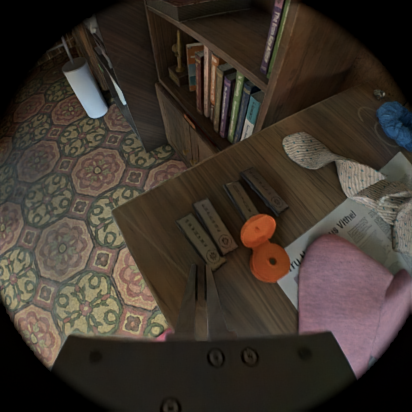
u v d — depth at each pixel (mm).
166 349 83
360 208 254
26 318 814
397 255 228
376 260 207
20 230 990
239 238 236
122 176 1131
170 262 223
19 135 1266
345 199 259
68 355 75
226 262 221
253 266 208
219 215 247
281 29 273
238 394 66
